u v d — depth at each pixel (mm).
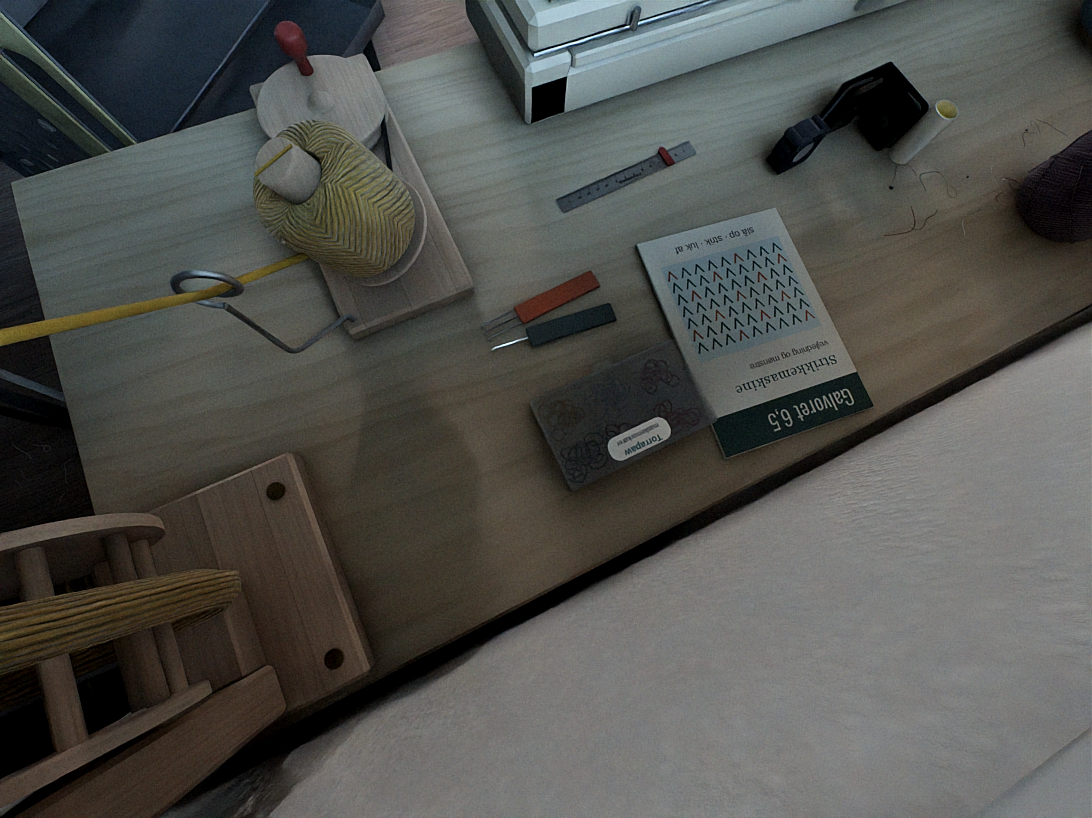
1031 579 118
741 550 259
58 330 149
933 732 88
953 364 405
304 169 253
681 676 155
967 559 141
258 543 313
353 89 385
